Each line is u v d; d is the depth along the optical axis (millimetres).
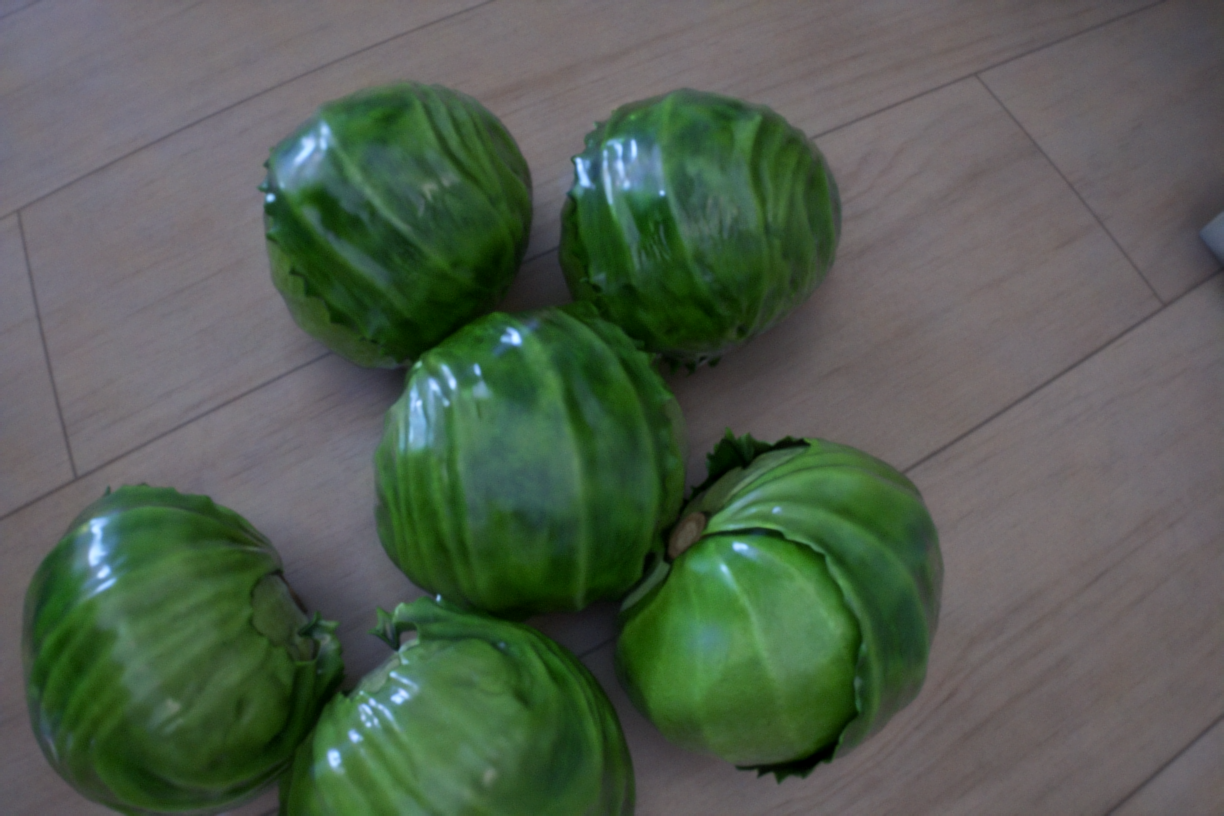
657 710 344
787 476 351
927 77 613
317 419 498
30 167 569
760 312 429
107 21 627
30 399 498
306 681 332
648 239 409
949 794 423
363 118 404
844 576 309
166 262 538
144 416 496
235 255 540
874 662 303
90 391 501
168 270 535
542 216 554
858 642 309
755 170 401
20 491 475
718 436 499
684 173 402
